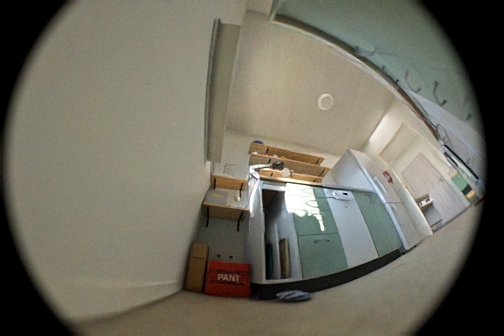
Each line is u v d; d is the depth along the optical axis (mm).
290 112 2395
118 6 64
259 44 1595
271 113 2437
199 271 709
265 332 162
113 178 173
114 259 156
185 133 519
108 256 143
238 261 1084
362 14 146
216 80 678
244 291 633
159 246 365
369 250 720
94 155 127
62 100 61
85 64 72
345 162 1995
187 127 527
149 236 303
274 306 380
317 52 1573
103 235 141
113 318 84
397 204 1127
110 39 87
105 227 148
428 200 1371
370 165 1705
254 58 1759
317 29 377
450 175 1089
